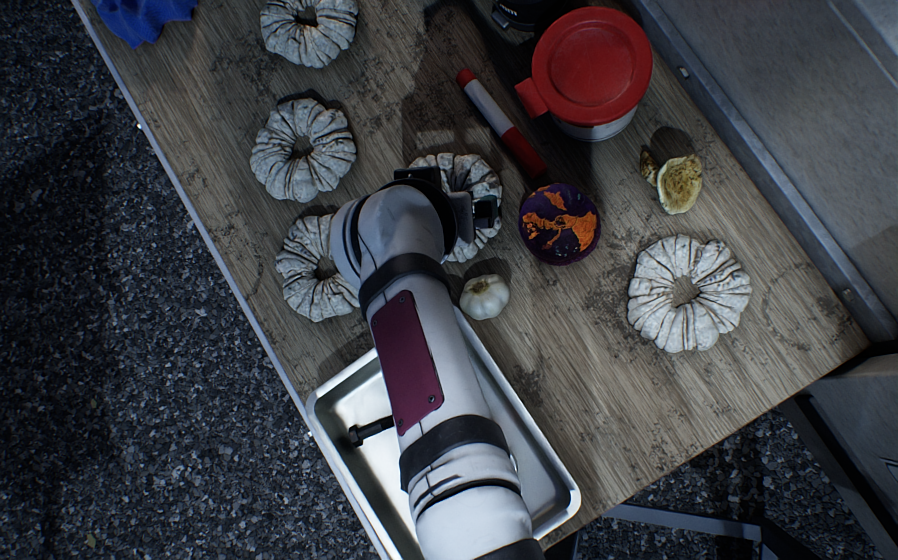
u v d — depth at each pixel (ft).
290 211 2.745
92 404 5.968
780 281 2.420
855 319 2.371
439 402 1.276
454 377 1.313
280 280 2.721
